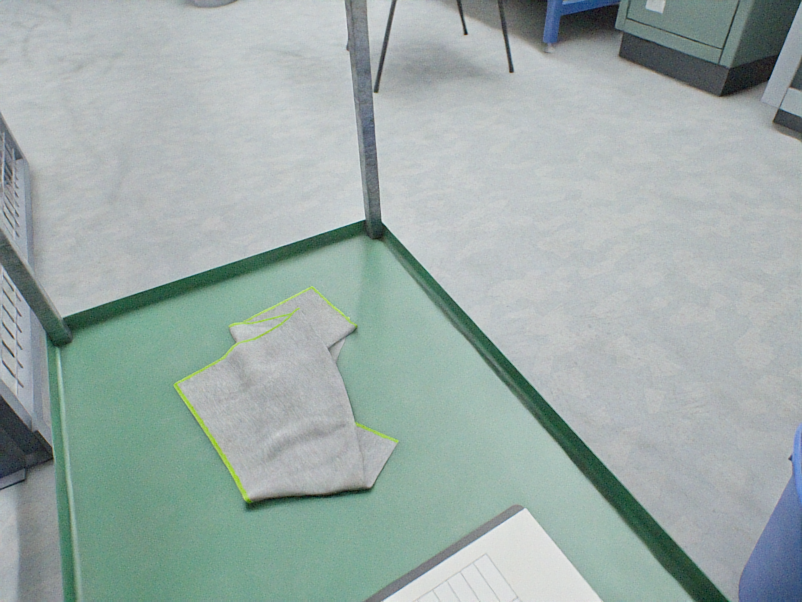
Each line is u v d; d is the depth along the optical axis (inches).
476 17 100.95
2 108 77.62
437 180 58.93
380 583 19.97
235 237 52.53
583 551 20.55
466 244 50.41
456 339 28.75
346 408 25.06
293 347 28.44
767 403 36.43
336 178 60.00
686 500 31.71
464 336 28.88
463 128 67.82
